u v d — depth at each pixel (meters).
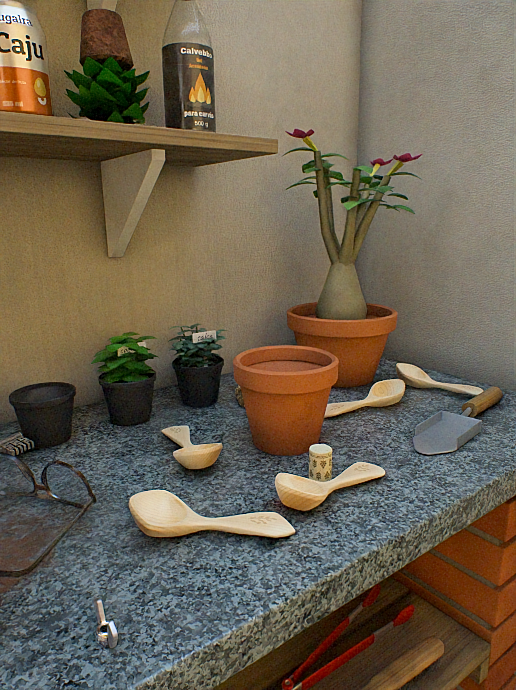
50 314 0.745
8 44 0.515
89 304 0.776
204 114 0.675
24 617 0.374
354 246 0.847
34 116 0.493
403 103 0.944
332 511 0.503
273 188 0.941
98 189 0.752
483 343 0.893
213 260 0.893
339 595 0.426
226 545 0.453
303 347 0.684
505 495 0.582
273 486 0.551
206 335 0.766
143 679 0.322
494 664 0.820
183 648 0.345
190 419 0.736
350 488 0.545
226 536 0.465
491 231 0.850
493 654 0.801
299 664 0.756
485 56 0.812
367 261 1.073
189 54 0.651
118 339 0.694
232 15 0.827
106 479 0.570
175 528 0.447
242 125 0.877
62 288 0.748
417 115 0.925
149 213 0.806
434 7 0.867
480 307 0.887
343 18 0.963
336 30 0.959
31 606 0.384
